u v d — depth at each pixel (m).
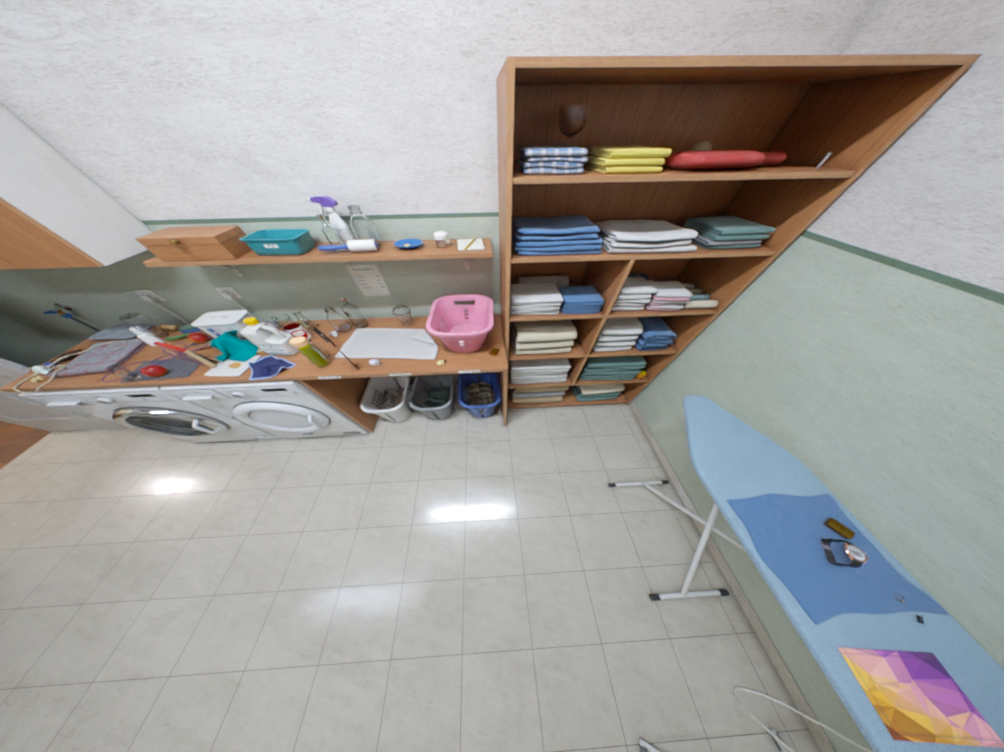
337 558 1.342
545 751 0.924
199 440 1.794
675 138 0.880
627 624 1.156
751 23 0.690
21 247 0.838
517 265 1.276
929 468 0.644
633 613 1.181
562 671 1.058
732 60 0.519
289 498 1.561
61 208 0.833
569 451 1.767
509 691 1.022
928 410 0.638
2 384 1.379
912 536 0.679
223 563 1.331
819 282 0.828
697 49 0.724
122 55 0.681
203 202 0.984
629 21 0.677
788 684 1.008
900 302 0.669
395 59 0.711
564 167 0.690
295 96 0.761
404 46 0.693
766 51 0.734
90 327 1.445
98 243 0.908
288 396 1.308
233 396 1.235
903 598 0.622
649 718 0.973
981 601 0.586
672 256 0.907
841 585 0.642
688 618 1.168
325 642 1.124
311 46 0.685
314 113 0.793
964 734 0.484
